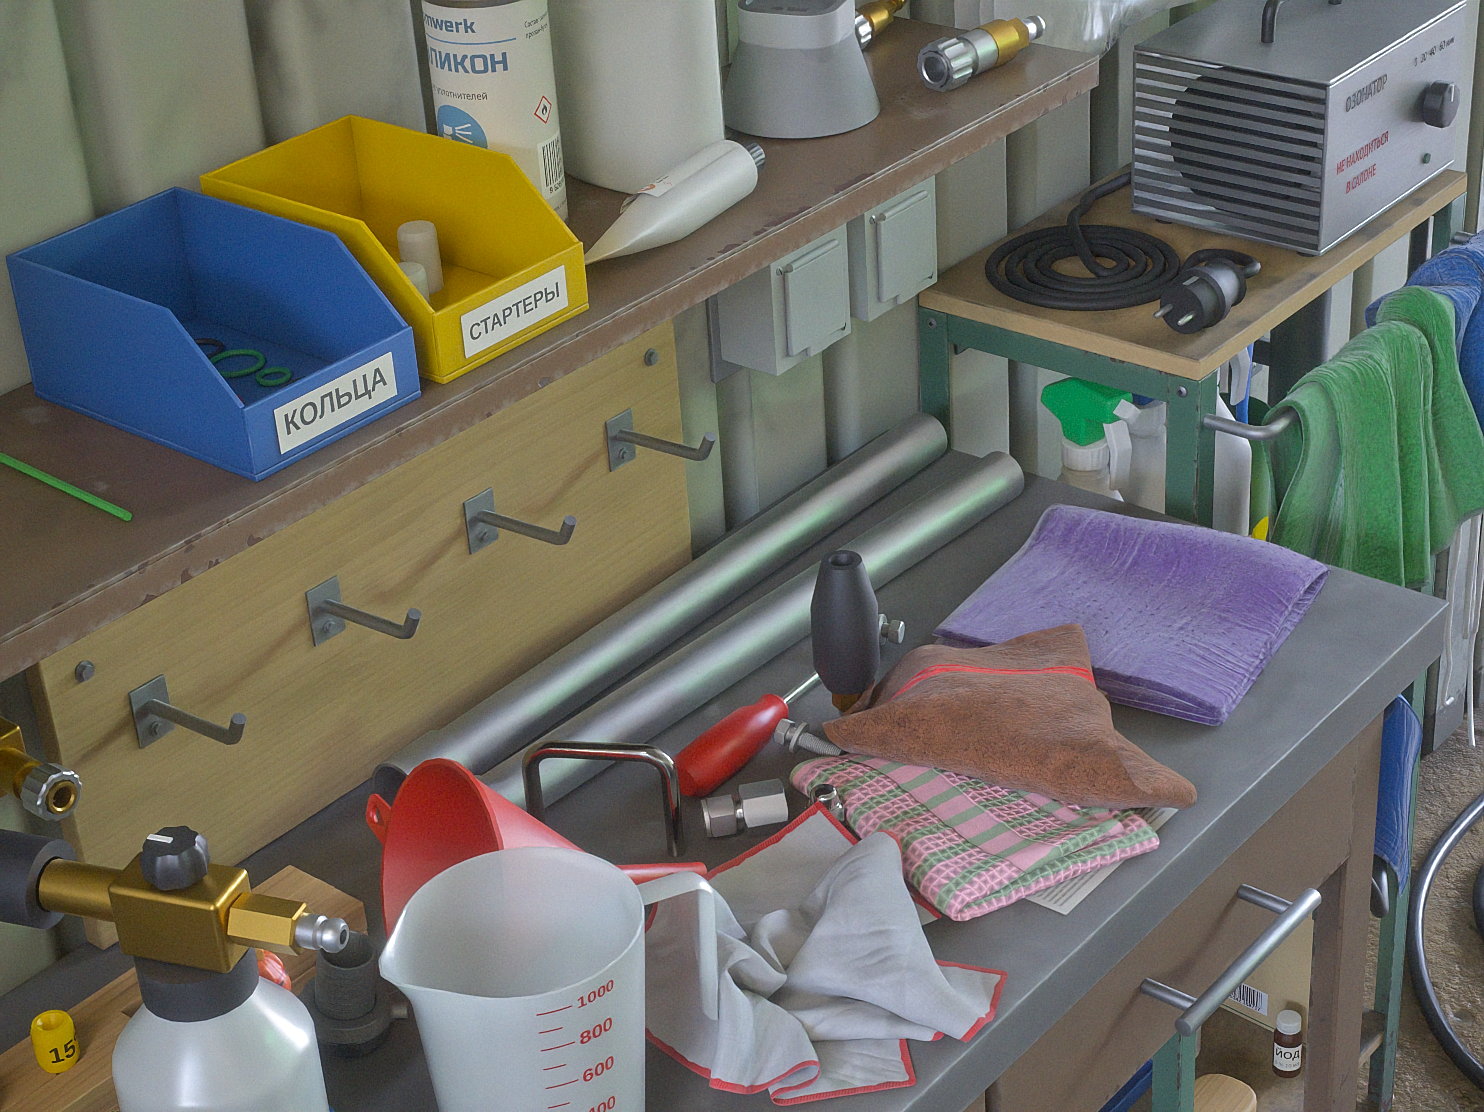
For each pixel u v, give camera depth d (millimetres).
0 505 1181
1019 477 1793
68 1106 1274
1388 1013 2406
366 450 1214
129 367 1213
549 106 1385
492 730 1538
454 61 1357
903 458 1820
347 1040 1325
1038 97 1580
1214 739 1541
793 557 1744
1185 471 1806
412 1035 1350
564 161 1491
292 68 1389
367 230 1253
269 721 1477
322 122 1409
